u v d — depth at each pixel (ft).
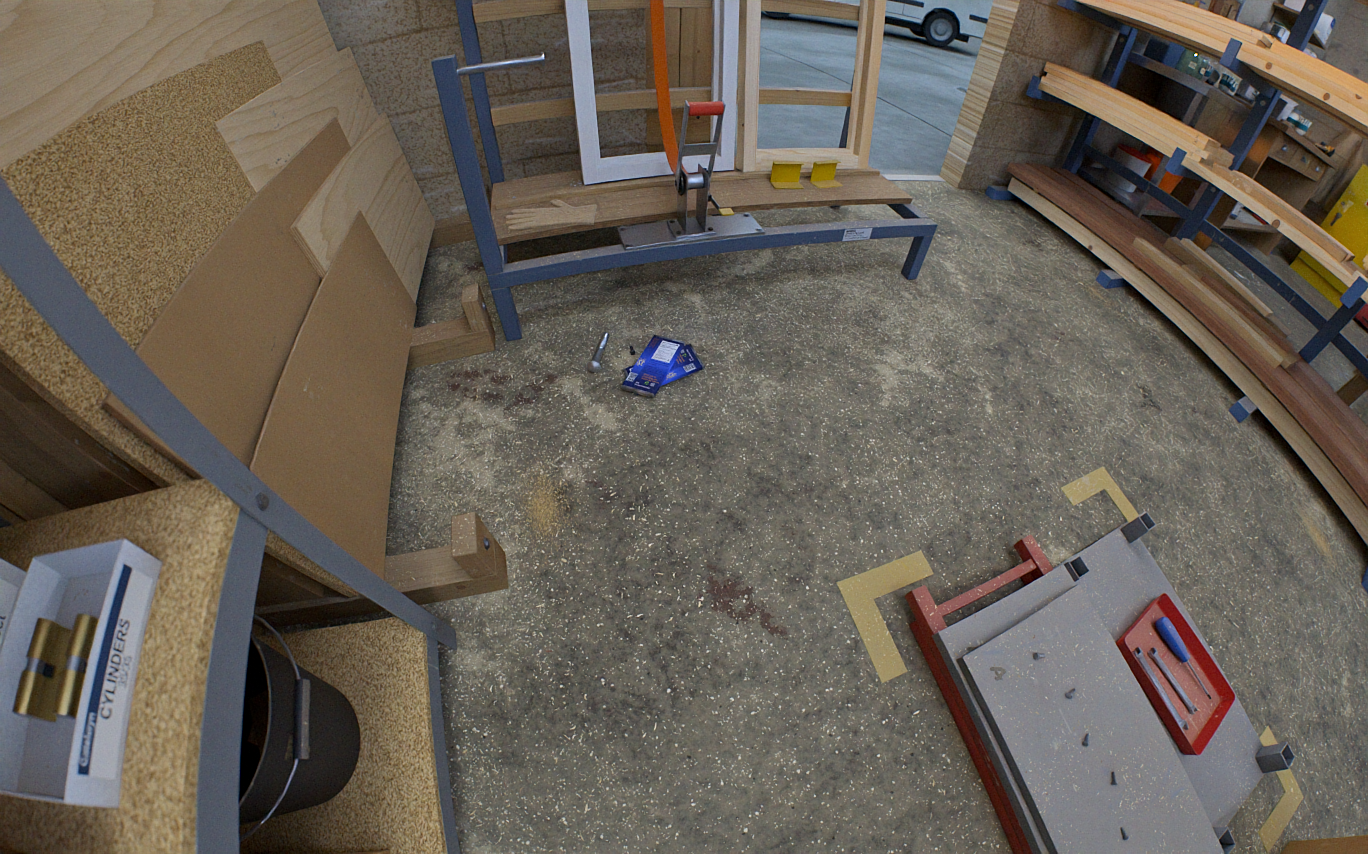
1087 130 5.554
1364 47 3.843
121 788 0.463
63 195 0.792
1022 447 3.148
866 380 3.541
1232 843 1.137
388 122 3.656
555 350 3.661
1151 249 4.241
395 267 3.390
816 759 1.912
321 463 1.946
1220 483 2.904
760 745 1.963
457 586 2.253
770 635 2.321
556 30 3.644
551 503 2.793
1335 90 1.731
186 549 0.826
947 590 2.462
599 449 3.064
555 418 3.220
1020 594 2.160
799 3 3.493
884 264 4.669
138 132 1.092
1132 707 1.643
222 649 0.757
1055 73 4.738
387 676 1.737
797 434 3.186
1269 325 3.389
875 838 1.653
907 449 3.121
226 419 1.461
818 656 2.246
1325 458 2.617
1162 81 5.298
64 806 0.390
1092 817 1.349
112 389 0.594
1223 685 1.776
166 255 1.270
